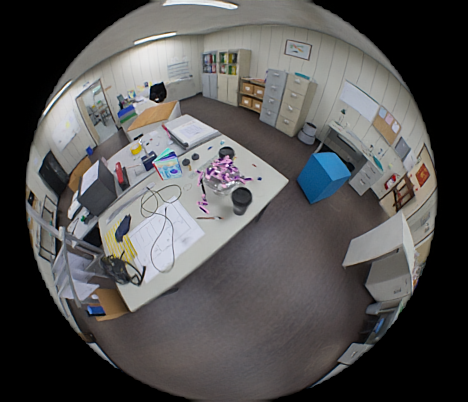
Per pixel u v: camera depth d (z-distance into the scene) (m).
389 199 1.720
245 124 2.595
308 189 1.521
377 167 1.135
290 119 2.171
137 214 0.635
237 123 2.605
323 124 2.098
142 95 2.624
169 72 2.614
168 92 3.034
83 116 1.381
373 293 0.594
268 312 0.895
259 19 0.740
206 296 0.989
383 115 0.746
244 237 1.337
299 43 1.028
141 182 0.760
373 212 1.503
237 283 1.077
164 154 0.682
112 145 2.326
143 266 0.475
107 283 0.827
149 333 0.612
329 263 1.133
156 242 0.563
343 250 1.199
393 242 0.409
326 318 0.727
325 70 1.189
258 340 0.700
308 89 1.484
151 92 2.608
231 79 2.618
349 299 0.787
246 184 0.774
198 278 1.085
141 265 0.487
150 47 1.404
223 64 2.535
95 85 2.204
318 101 1.836
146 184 0.752
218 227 0.628
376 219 1.415
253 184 0.776
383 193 1.459
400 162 0.786
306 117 2.316
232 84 2.729
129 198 0.688
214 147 0.952
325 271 1.085
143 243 0.551
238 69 2.224
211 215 0.661
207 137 1.003
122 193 0.717
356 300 0.733
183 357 0.491
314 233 1.355
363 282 0.856
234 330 0.785
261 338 0.714
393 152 0.895
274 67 1.934
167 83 2.747
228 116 2.801
